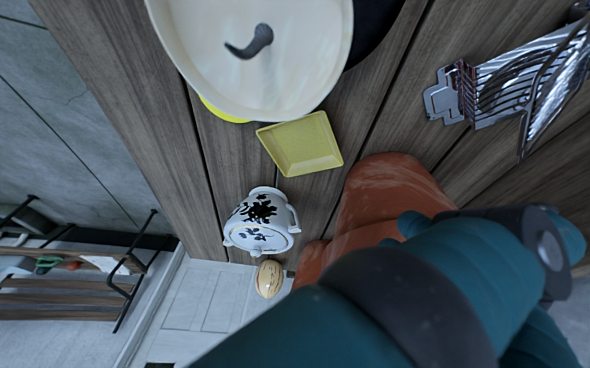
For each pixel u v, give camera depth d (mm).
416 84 230
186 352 1985
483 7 184
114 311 1970
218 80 59
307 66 56
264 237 317
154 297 2081
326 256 230
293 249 540
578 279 251
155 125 291
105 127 1374
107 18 207
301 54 55
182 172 356
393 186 238
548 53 186
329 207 401
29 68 1145
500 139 272
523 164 290
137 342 1958
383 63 216
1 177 1814
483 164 303
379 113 262
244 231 313
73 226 2342
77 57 235
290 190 372
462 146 283
